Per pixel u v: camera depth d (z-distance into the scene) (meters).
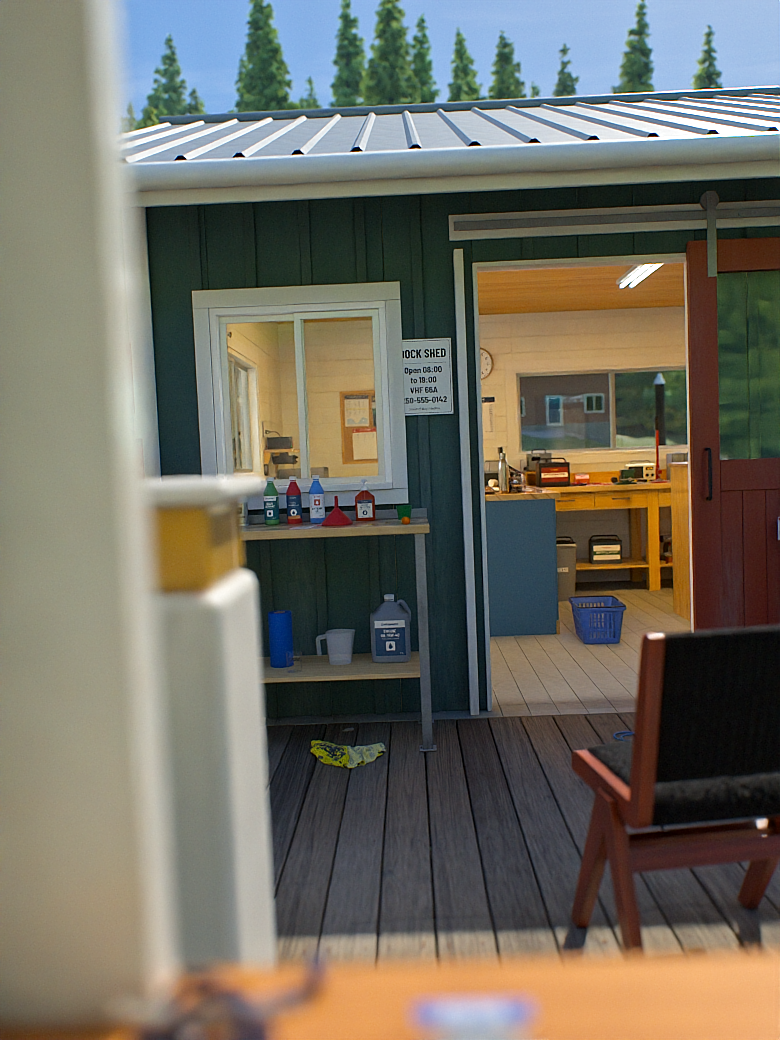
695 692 1.757
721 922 2.194
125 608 0.514
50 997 0.530
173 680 1.045
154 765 0.548
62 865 0.524
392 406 3.999
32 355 0.506
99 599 0.514
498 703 4.218
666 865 1.913
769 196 3.944
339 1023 0.518
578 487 7.308
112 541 0.512
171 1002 0.518
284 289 3.974
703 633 1.731
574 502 7.356
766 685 1.775
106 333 0.504
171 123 5.915
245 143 4.095
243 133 4.720
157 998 0.535
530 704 4.174
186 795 1.053
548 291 6.918
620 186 3.953
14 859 0.525
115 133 0.521
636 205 3.938
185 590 1.057
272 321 4.054
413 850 2.669
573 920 2.208
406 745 3.652
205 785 1.052
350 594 4.090
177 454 4.063
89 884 0.525
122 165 0.532
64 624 0.515
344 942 2.172
